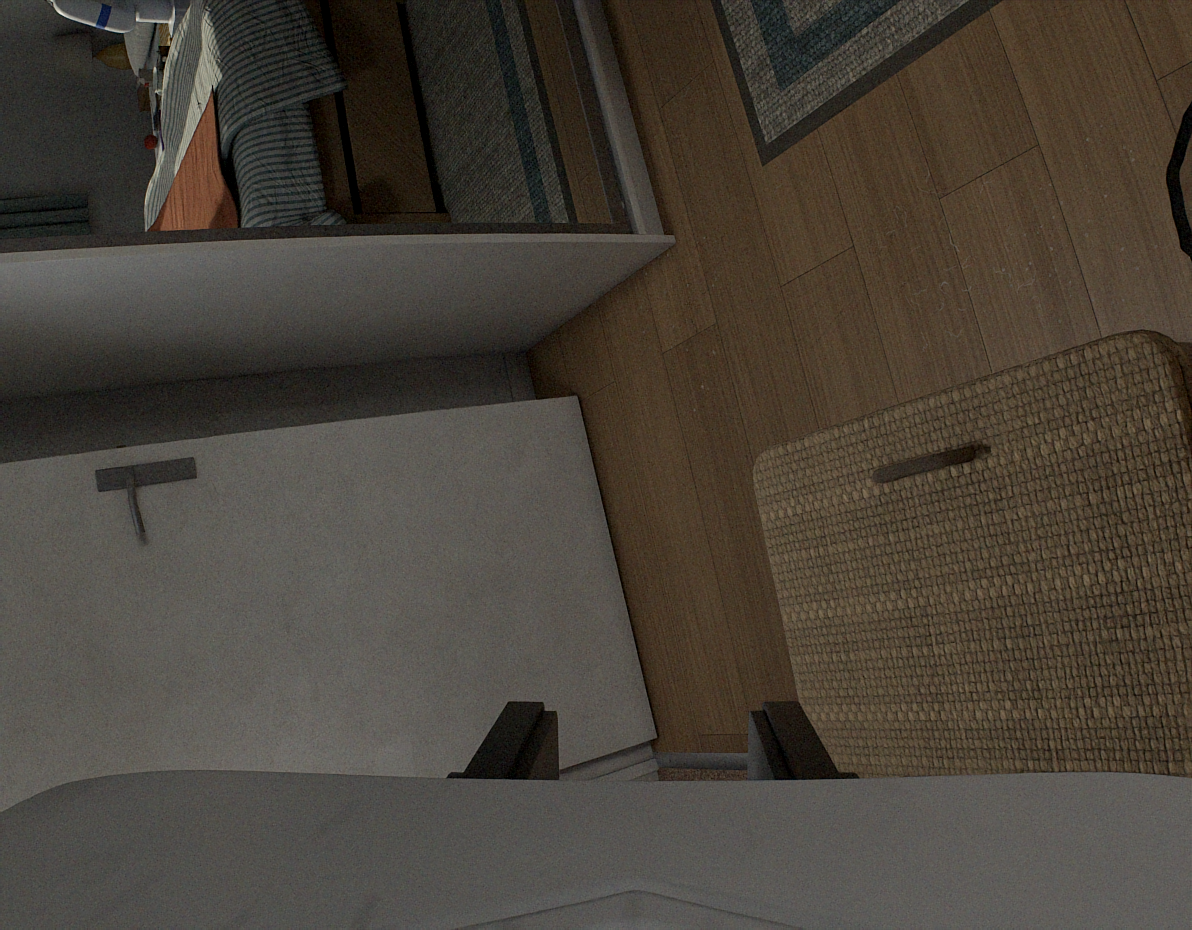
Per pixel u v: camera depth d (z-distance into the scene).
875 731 0.866
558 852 0.054
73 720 1.598
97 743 1.612
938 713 0.801
